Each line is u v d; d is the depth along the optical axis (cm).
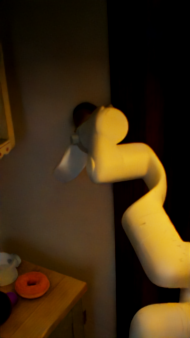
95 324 177.5
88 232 151.3
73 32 112.3
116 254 149.2
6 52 125.5
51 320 142.2
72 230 154.4
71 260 163.3
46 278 150.9
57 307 145.9
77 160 112.6
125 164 100.2
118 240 145.3
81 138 107.2
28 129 138.4
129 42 105.8
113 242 148.4
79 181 140.6
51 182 146.5
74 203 146.9
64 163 111.8
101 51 111.9
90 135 100.9
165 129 129.7
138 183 129.0
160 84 118.0
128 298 158.4
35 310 145.5
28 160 145.8
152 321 86.6
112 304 166.0
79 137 107.8
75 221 151.3
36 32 117.2
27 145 142.4
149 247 89.1
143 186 128.8
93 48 112.4
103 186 137.2
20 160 147.5
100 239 150.5
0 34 122.8
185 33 146.8
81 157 112.8
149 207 92.3
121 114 99.6
